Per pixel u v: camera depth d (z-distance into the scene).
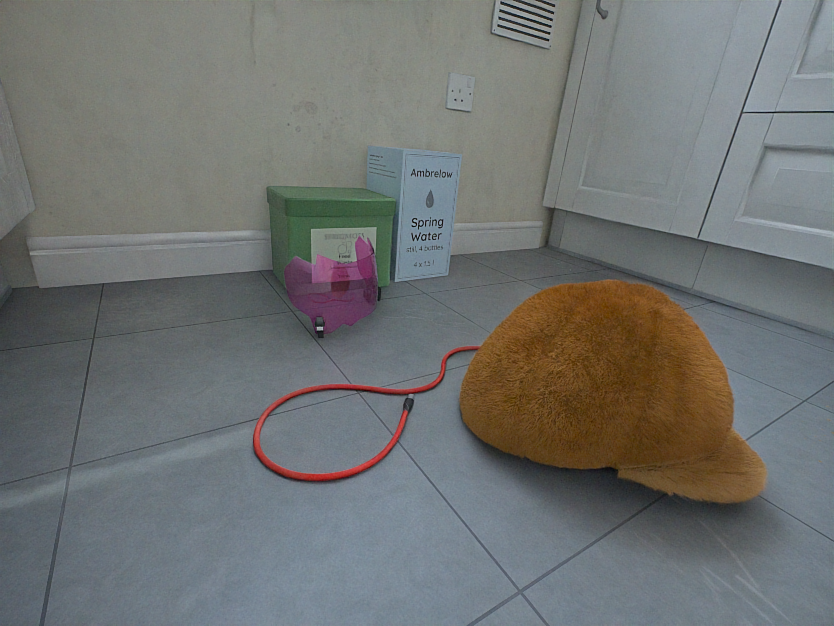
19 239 0.765
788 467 0.489
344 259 0.889
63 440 0.433
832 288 0.888
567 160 1.317
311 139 0.968
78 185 0.780
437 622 0.299
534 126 1.302
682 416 0.379
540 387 0.409
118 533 0.342
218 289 0.865
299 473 0.409
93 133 0.764
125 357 0.592
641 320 0.402
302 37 0.882
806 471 0.485
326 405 0.527
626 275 1.244
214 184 0.898
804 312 0.932
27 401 0.486
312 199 0.806
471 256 1.303
